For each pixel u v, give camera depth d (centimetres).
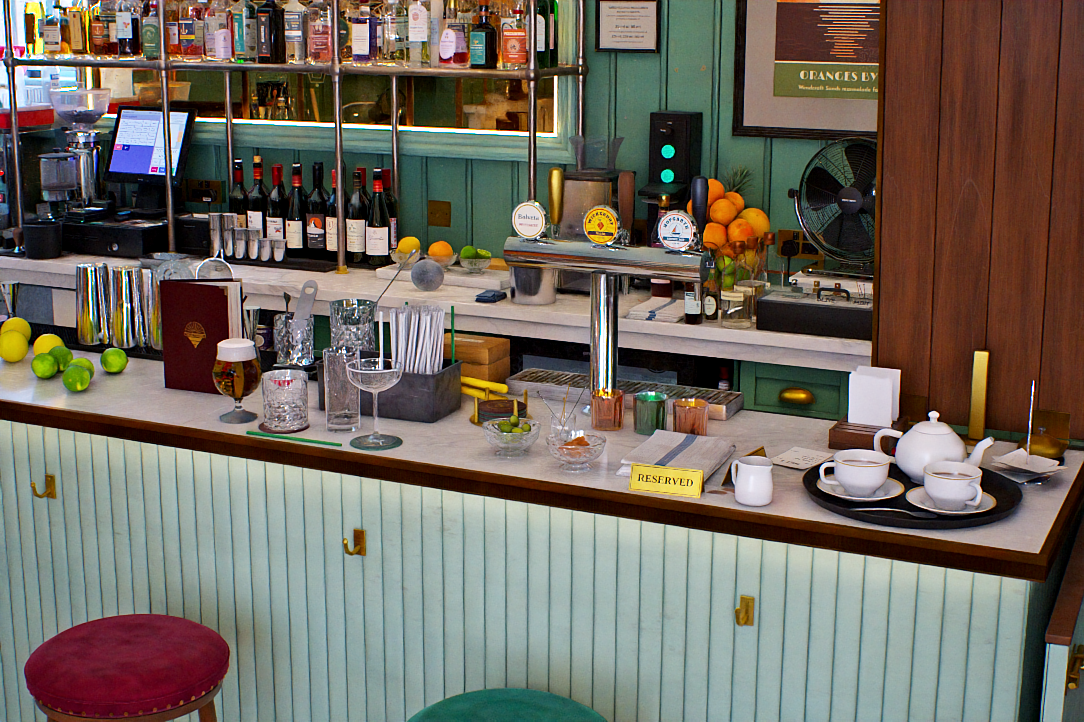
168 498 305.7
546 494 260.9
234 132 564.1
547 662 275.7
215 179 576.0
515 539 272.9
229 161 562.0
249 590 301.8
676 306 447.0
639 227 502.7
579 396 311.0
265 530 297.0
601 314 297.6
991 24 266.8
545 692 250.1
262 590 300.1
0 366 339.8
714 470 266.5
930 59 273.2
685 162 480.0
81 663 259.3
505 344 322.5
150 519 308.9
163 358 320.5
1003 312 281.3
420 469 270.7
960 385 289.0
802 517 244.1
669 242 288.9
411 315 298.9
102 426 300.7
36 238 531.9
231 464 297.1
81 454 313.4
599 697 272.2
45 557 323.8
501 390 308.1
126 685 253.7
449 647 283.8
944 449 255.0
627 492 256.1
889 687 248.4
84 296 353.1
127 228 532.0
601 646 269.9
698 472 253.8
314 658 298.0
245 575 301.2
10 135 561.3
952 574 240.0
